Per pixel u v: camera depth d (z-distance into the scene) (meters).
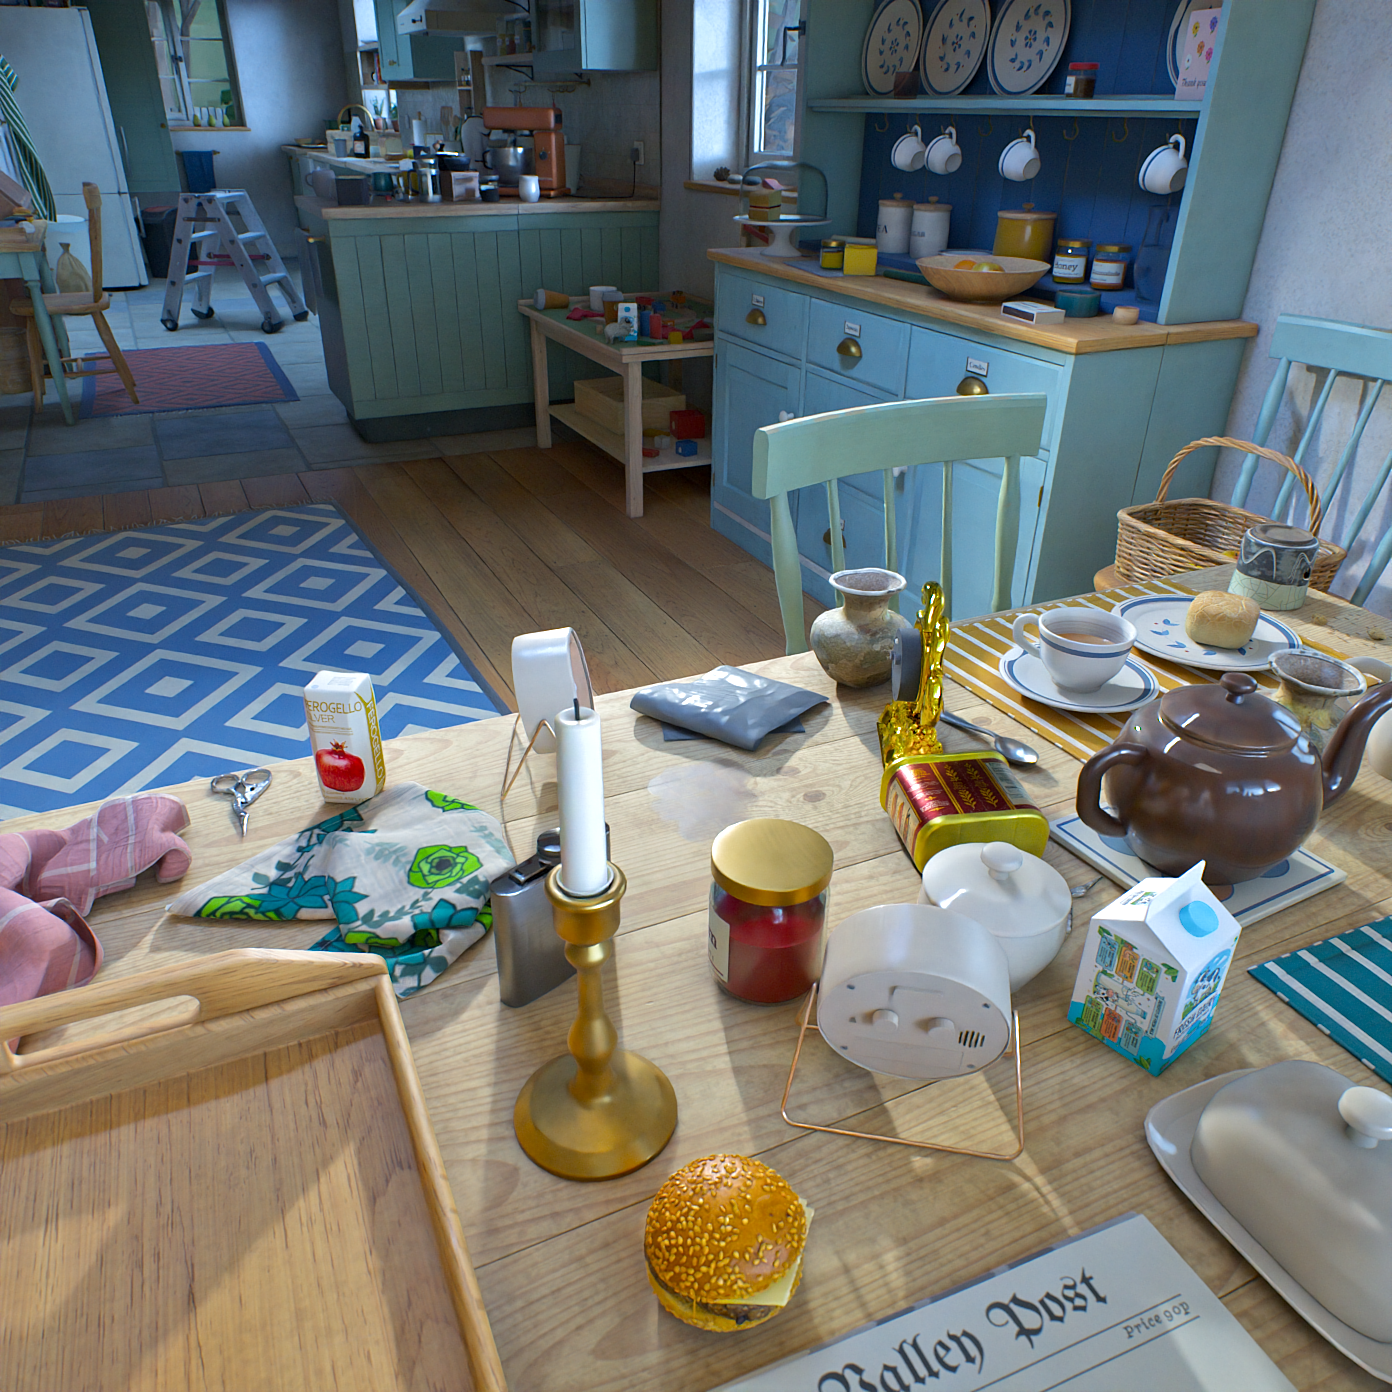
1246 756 0.728
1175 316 2.179
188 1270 0.517
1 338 5.077
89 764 2.307
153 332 6.598
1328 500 2.053
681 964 0.716
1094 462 2.220
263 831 0.841
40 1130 0.586
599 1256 0.534
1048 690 1.037
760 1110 0.613
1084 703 1.011
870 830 0.851
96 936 0.702
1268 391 2.131
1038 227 2.549
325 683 0.835
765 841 0.674
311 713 0.830
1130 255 2.460
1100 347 2.067
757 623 2.985
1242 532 2.105
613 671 2.724
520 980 0.670
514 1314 0.508
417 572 3.282
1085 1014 0.663
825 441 1.346
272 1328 0.493
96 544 3.442
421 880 0.755
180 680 2.645
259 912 0.742
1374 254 1.993
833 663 1.026
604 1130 0.580
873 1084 0.630
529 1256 0.533
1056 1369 0.482
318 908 0.747
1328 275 2.078
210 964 0.609
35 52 7.169
